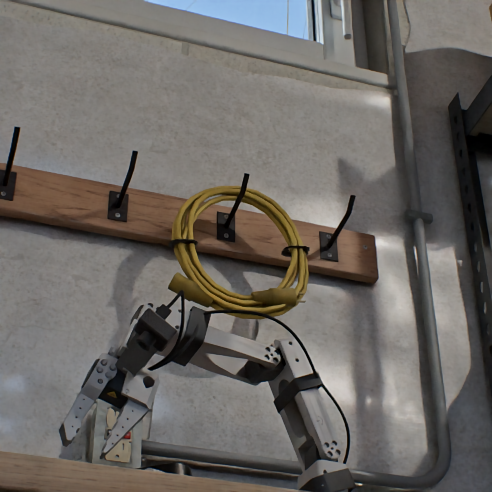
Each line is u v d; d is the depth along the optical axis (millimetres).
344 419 1190
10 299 1482
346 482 1129
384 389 1593
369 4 2163
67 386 1439
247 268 1635
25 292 1497
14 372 1421
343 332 1626
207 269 1612
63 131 1676
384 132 1896
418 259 1725
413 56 2034
